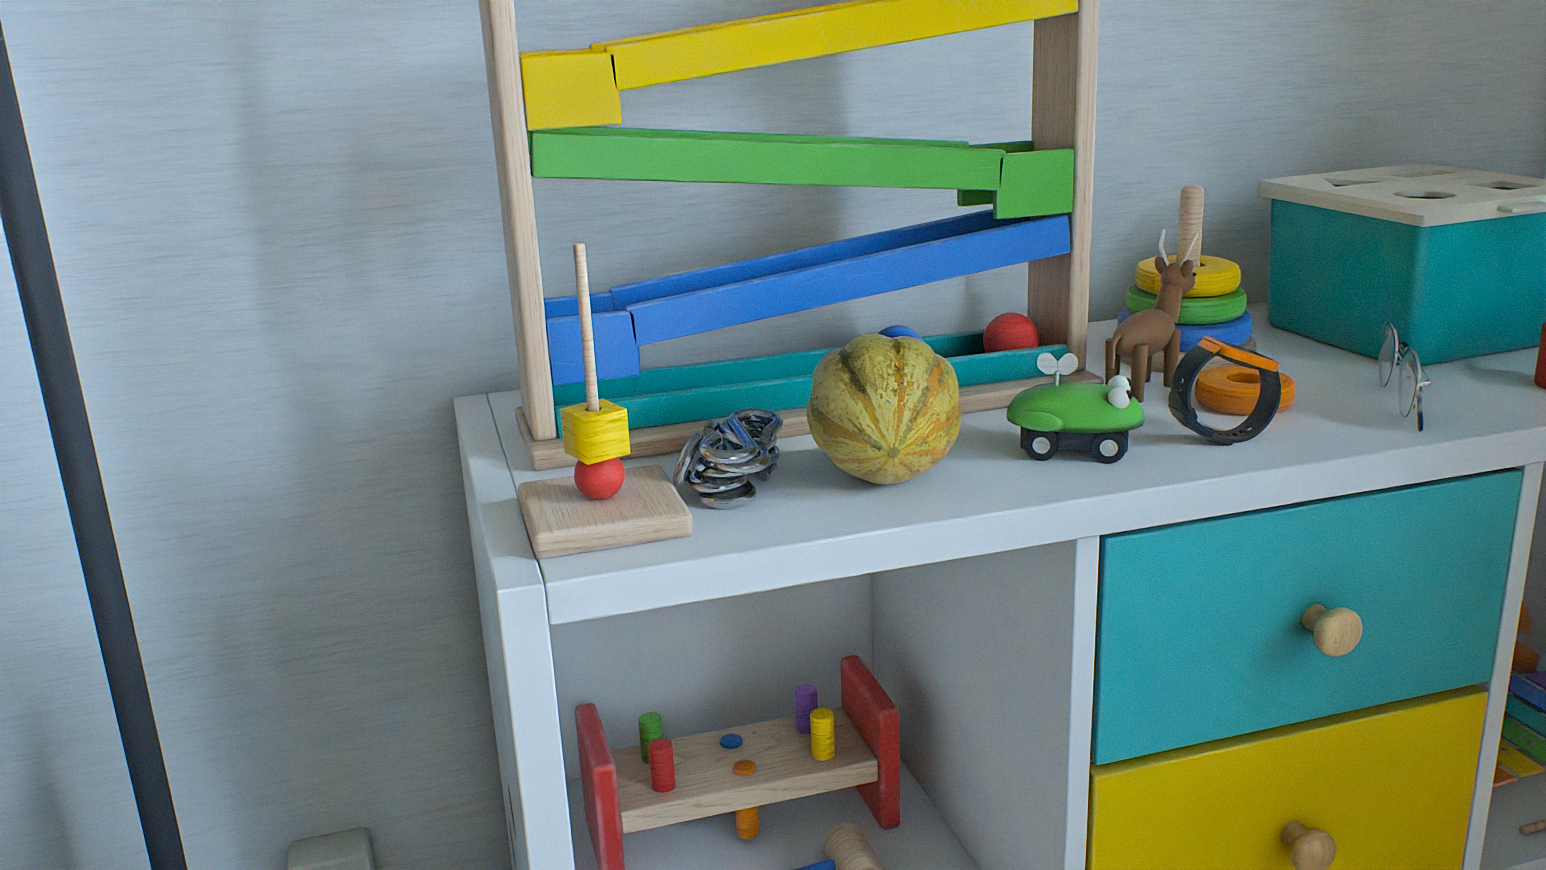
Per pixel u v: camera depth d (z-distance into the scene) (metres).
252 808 1.115
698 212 1.070
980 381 0.960
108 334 0.971
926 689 1.086
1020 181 0.923
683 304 0.880
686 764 1.061
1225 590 0.838
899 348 0.790
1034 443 0.844
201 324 0.987
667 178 0.851
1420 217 0.954
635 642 1.141
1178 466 0.829
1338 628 0.835
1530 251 1.005
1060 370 0.844
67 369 0.778
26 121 0.915
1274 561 0.842
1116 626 0.822
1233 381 0.926
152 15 0.917
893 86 1.085
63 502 0.997
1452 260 0.980
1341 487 0.837
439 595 1.105
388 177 0.994
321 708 1.106
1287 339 1.098
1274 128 1.199
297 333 1.009
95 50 0.914
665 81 0.832
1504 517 0.888
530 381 0.865
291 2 0.939
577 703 1.143
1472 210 0.965
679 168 0.851
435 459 1.069
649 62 0.826
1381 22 1.198
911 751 1.143
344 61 0.961
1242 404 0.910
